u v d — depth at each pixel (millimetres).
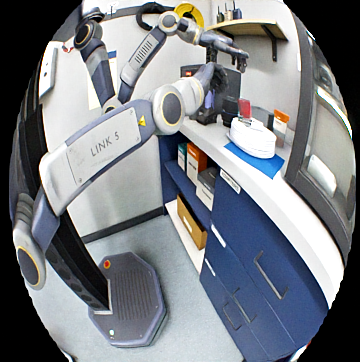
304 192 224
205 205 784
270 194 254
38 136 180
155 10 530
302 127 197
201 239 902
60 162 98
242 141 367
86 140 119
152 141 1015
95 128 125
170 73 836
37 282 59
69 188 111
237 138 382
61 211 106
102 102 351
